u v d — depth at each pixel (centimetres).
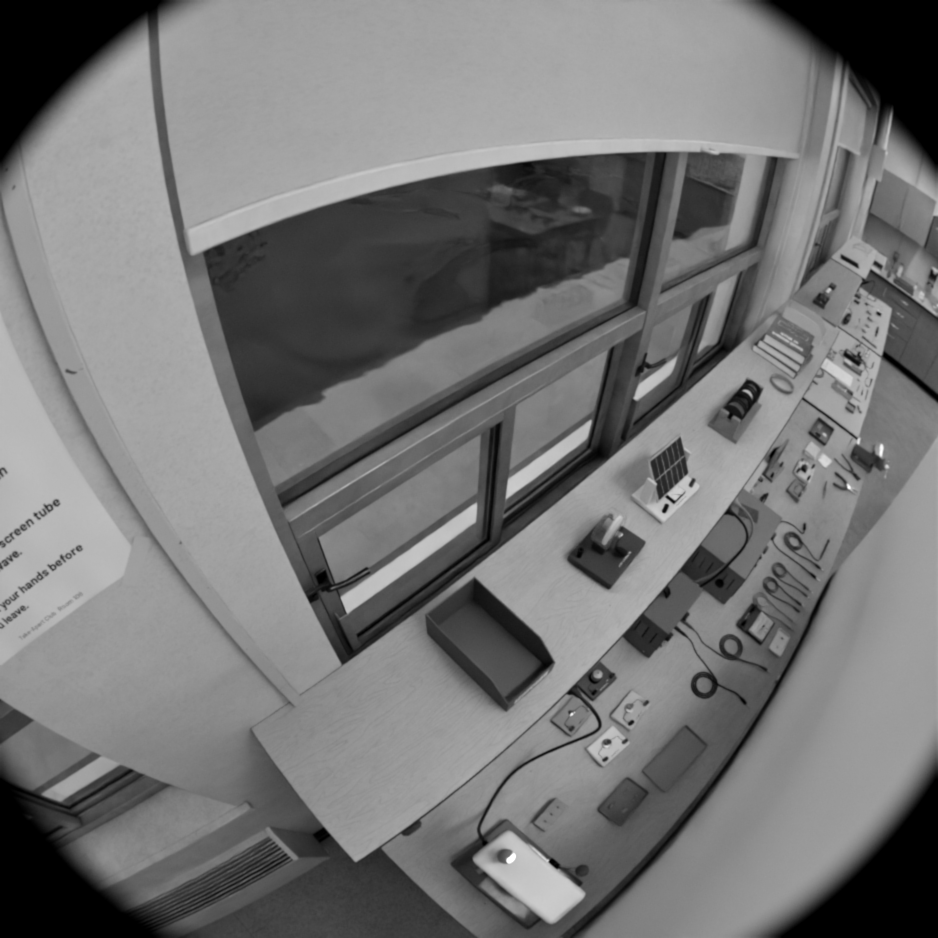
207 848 89.0
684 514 101.4
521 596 88.8
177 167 29.8
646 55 54.2
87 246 22.3
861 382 216.3
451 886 82.9
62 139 16.4
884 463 163.6
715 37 60.1
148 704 49.1
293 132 34.9
